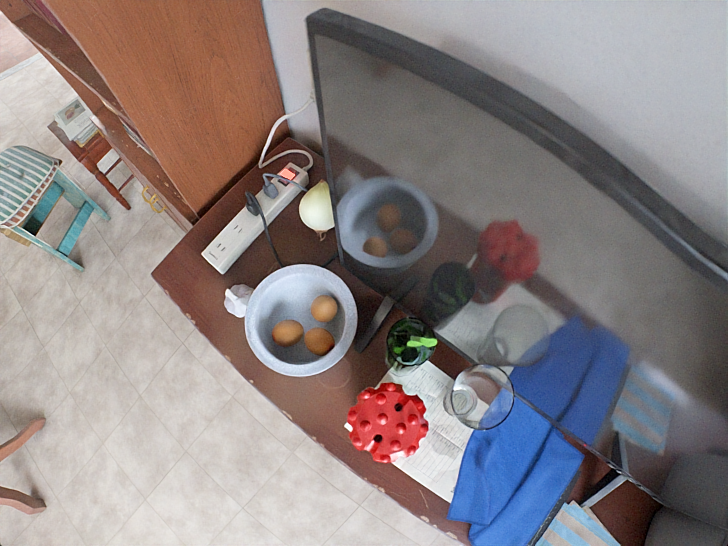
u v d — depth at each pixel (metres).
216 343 0.614
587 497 0.477
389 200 0.335
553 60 0.324
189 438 1.165
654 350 0.214
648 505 0.475
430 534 1.034
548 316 0.294
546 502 0.489
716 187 0.283
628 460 0.393
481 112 0.186
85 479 1.067
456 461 0.533
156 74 0.459
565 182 0.181
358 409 0.425
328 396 0.580
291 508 1.077
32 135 1.855
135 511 1.032
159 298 1.383
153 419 1.185
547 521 0.476
